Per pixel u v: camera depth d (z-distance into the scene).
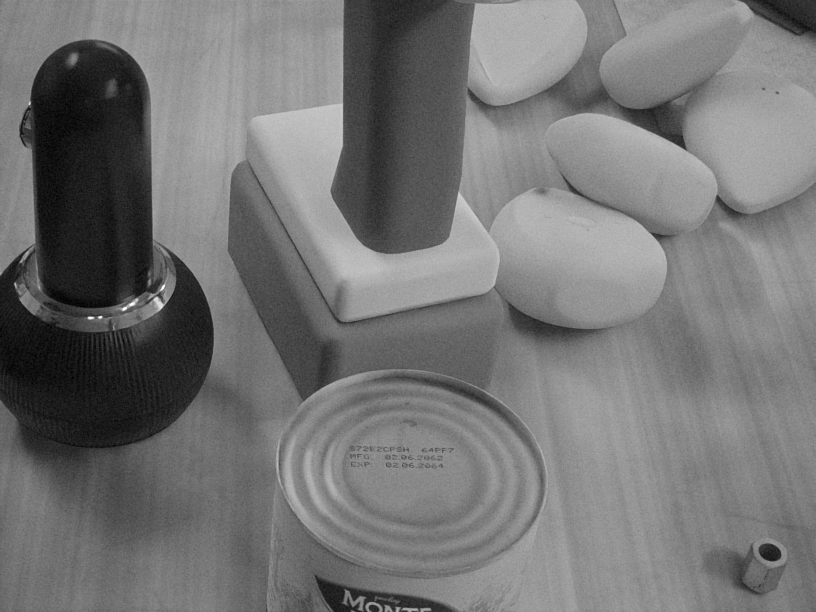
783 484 0.559
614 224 0.609
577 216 0.611
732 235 0.674
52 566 0.493
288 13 0.777
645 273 0.588
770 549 0.515
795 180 0.676
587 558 0.522
